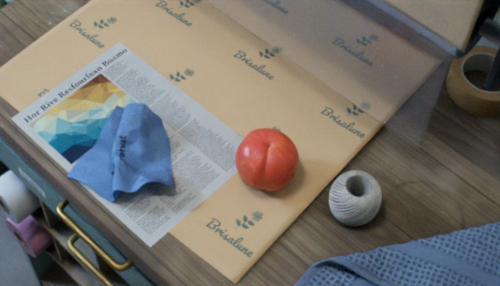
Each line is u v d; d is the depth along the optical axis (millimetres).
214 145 1096
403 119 1138
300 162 1085
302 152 1095
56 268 1828
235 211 1035
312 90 1163
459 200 1059
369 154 1098
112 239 1027
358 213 988
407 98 1157
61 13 1238
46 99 1133
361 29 1242
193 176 1064
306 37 1226
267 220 1027
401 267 987
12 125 1103
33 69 1165
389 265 987
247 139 1019
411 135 1121
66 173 1059
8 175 1385
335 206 1001
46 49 1188
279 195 1051
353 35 1233
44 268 1797
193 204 1038
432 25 844
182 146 1093
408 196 1059
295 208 1037
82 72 1166
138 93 1146
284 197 1049
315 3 1273
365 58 1205
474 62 1186
